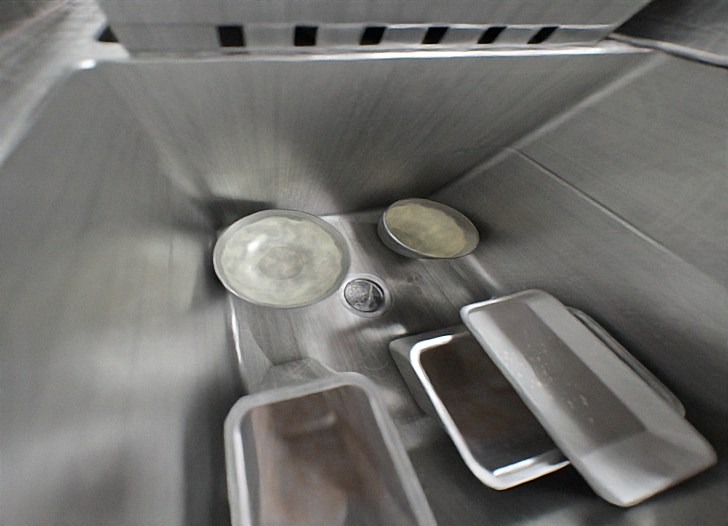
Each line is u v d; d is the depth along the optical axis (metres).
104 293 0.100
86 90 0.124
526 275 0.321
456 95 0.196
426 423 0.264
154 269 0.150
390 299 0.356
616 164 0.220
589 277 0.258
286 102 0.172
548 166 0.269
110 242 0.113
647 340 0.228
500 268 0.354
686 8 0.171
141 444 0.099
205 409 0.174
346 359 0.303
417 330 0.329
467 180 0.371
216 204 0.320
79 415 0.075
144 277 0.135
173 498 0.111
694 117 0.178
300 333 0.321
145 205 0.160
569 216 0.262
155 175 0.192
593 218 0.244
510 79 0.189
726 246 0.178
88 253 0.096
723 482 0.160
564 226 0.269
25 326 0.066
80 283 0.089
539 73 0.188
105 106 0.139
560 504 0.164
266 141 0.210
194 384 0.166
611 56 0.183
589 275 0.258
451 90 0.189
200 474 0.143
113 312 0.102
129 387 0.101
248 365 0.294
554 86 0.206
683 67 0.177
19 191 0.074
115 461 0.084
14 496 0.054
